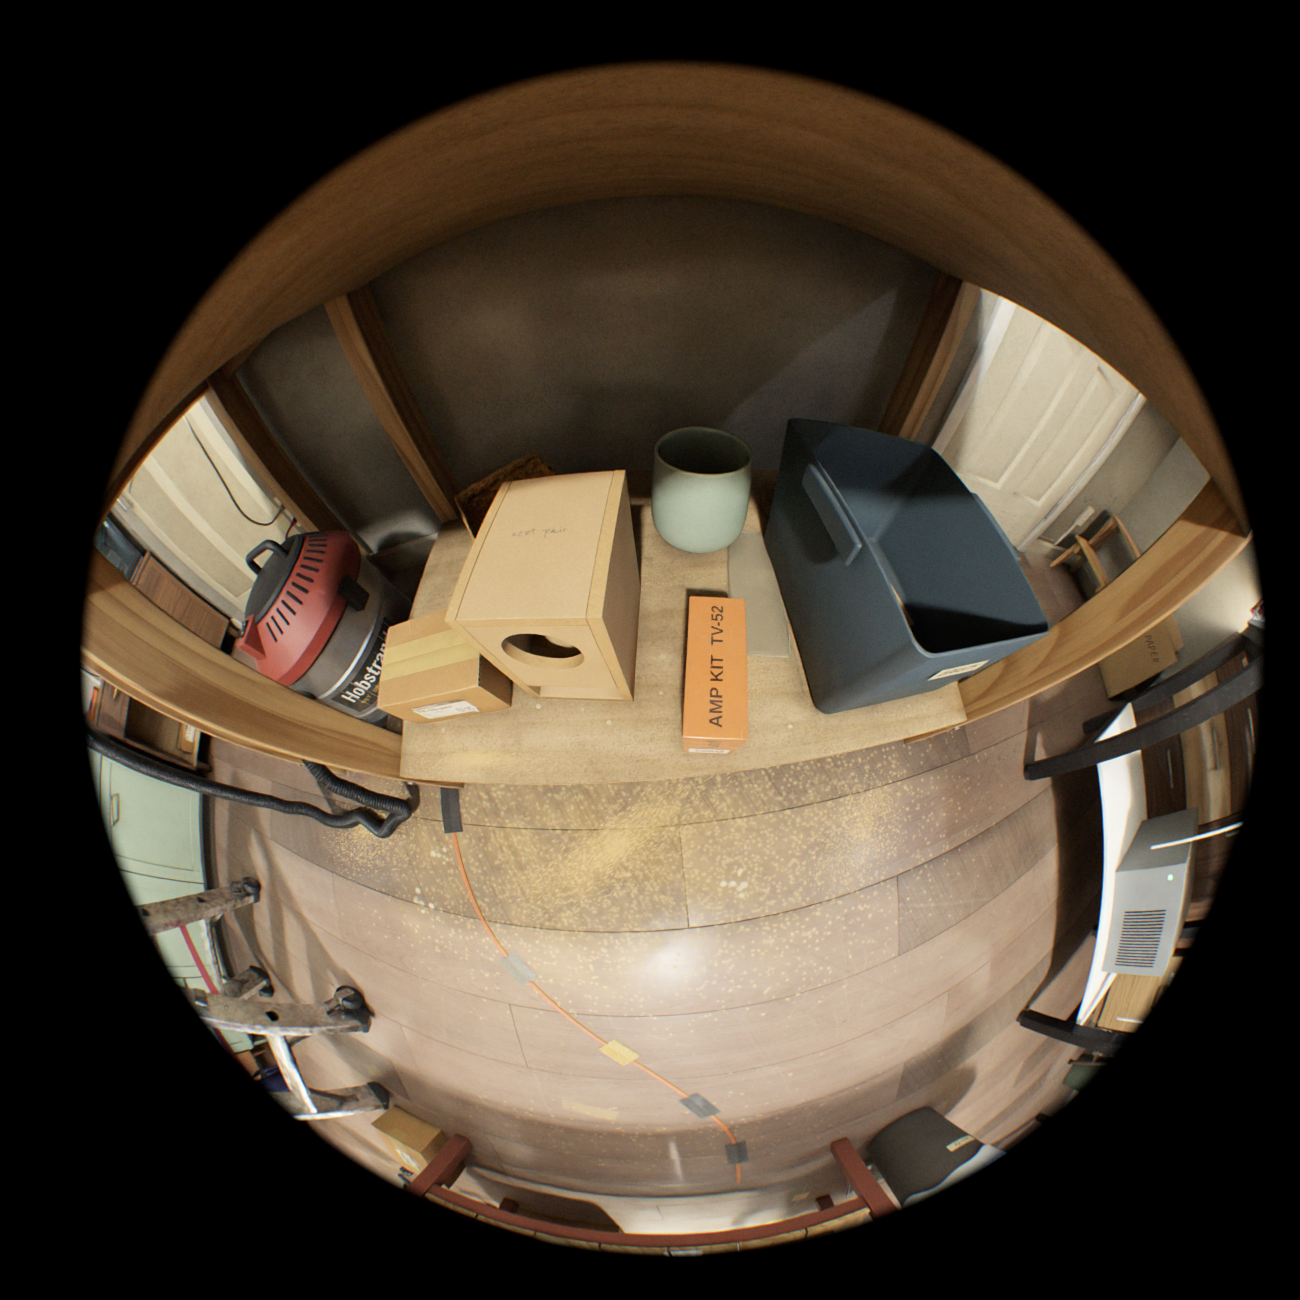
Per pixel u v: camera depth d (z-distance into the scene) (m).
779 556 0.456
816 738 0.395
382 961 0.338
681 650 0.444
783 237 0.200
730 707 0.303
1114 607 0.132
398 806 0.442
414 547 0.692
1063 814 0.442
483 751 0.384
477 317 0.276
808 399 0.484
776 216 0.167
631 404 0.492
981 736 0.563
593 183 0.081
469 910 0.432
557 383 0.429
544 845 0.497
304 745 0.202
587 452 0.577
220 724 0.095
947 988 0.317
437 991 0.335
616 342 0.377
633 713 0.409
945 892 0.428
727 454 0.438
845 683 0.318
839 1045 0.301
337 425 0.326
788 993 0.377
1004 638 0.290
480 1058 0.267
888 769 0.548
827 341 0.366
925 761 0.549
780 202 0.118
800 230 0.183
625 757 0.387
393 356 0.256
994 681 0.340
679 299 0.314
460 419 0.440
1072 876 0.348
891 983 0.356
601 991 0.384
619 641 0.300
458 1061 0.247
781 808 0.528
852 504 0.460
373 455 0.429
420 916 0.409
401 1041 0.232
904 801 0.520
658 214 0.175
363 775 0.519
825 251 0.209
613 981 0.395
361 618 0.385
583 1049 0.318
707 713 0.301
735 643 0.329
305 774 0.496
